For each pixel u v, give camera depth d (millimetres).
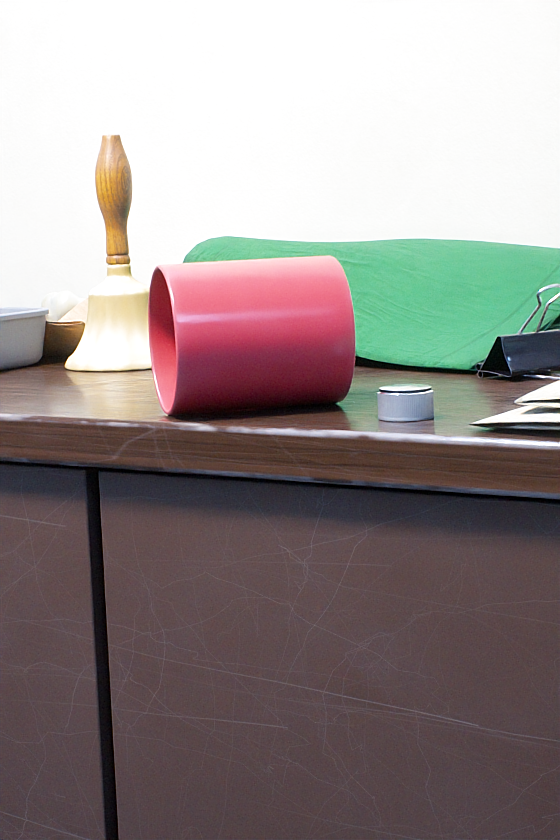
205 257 1246
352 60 1315
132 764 961
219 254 1243
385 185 1315
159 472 928
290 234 1367
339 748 885
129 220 1450
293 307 901
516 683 825
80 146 1467
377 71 1305
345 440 844
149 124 1425
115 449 922
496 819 841
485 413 886
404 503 844
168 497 922
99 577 966
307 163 1349
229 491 899
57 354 1269
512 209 1261
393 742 867
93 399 1013
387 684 864
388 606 857
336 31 1319
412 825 867
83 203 1474
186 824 947
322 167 1342
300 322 901
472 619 833
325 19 1323
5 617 998
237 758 921
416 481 826
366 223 1328
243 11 1361
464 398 949
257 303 898
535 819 829
